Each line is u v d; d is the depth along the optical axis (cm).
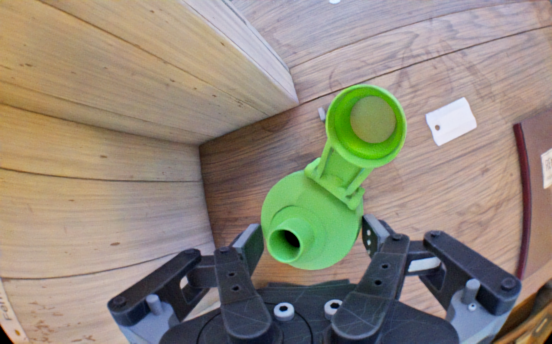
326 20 35.9
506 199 16.3
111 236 20.3
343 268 27.1
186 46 16.0
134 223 24.9
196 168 42.7
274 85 27.2
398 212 25.3
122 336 12.3
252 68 22.2
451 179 22.3
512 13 15.8
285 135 35.7
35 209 10.4
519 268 10.2
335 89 32.9
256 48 23.9
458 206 20.9
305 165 33.2
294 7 40.0
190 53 17.1
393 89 28.6
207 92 24.8
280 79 29.6
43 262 8.4
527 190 13.1
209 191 41.5
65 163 16.9
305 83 35.6
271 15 42.4
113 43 12.1
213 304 31.0
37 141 12.9
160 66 17.3
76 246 14.4
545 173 10.6
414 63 27.3
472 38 21.9
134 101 21.4
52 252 10.4
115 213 22.4
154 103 23.4
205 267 7.9
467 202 20.2
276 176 35.2
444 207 22.0
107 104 19.6
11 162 8.2
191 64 18.7
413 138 26.2
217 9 16.9
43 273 7.5
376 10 31.4
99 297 13.5
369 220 10.3
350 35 33.2
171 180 35.3
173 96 23.3
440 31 25.2
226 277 5.7
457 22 23.5
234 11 20.9
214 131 39.2
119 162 26.0
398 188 26.0
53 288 7.7
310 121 34.1
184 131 35.4
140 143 31.0
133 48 13.7
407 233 24.0
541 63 12.4
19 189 8.7
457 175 21.9
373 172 28.2
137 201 26.9
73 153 18.5
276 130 36.7
